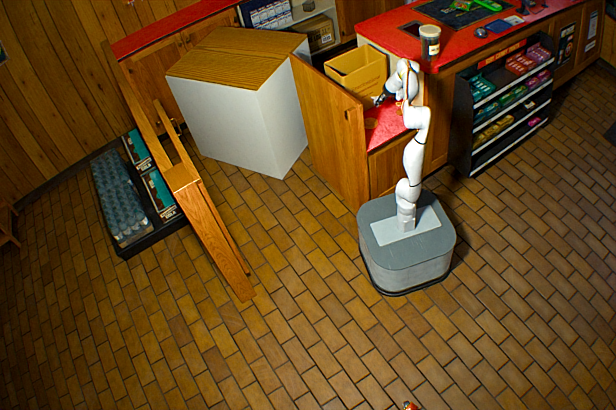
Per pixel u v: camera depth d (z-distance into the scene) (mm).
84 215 3099
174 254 2709
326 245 2553
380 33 2262
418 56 2064
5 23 2279
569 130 2780
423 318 2155
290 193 2861
